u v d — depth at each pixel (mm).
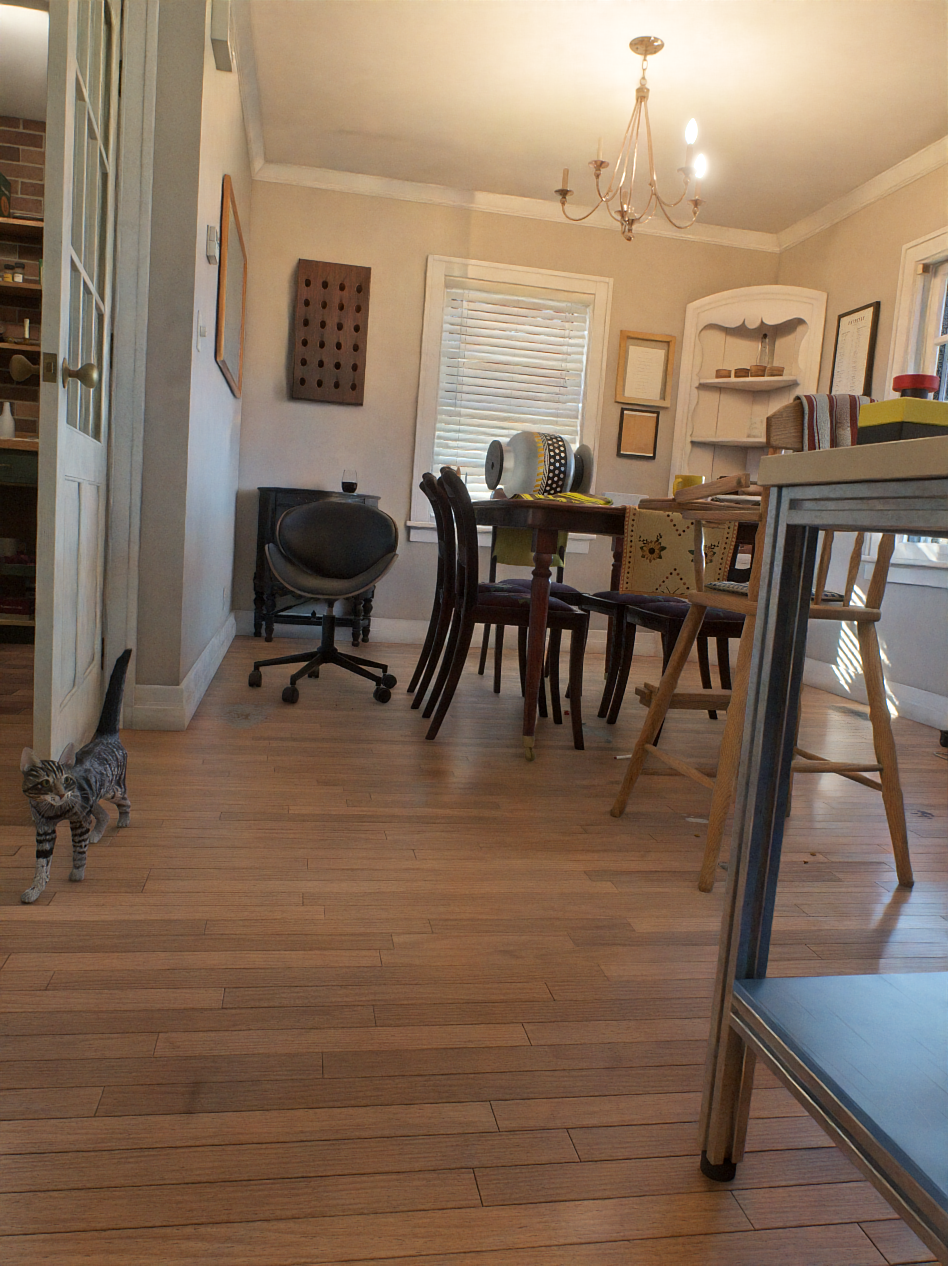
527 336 5183
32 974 1317
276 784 2333
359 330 4933
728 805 1839
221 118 3150
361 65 3656
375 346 5011
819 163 4250
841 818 2406
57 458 1840
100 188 2488
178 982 1327
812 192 4600
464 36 3380
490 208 5011
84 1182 923
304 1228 886
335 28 3391
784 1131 1089
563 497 2800
